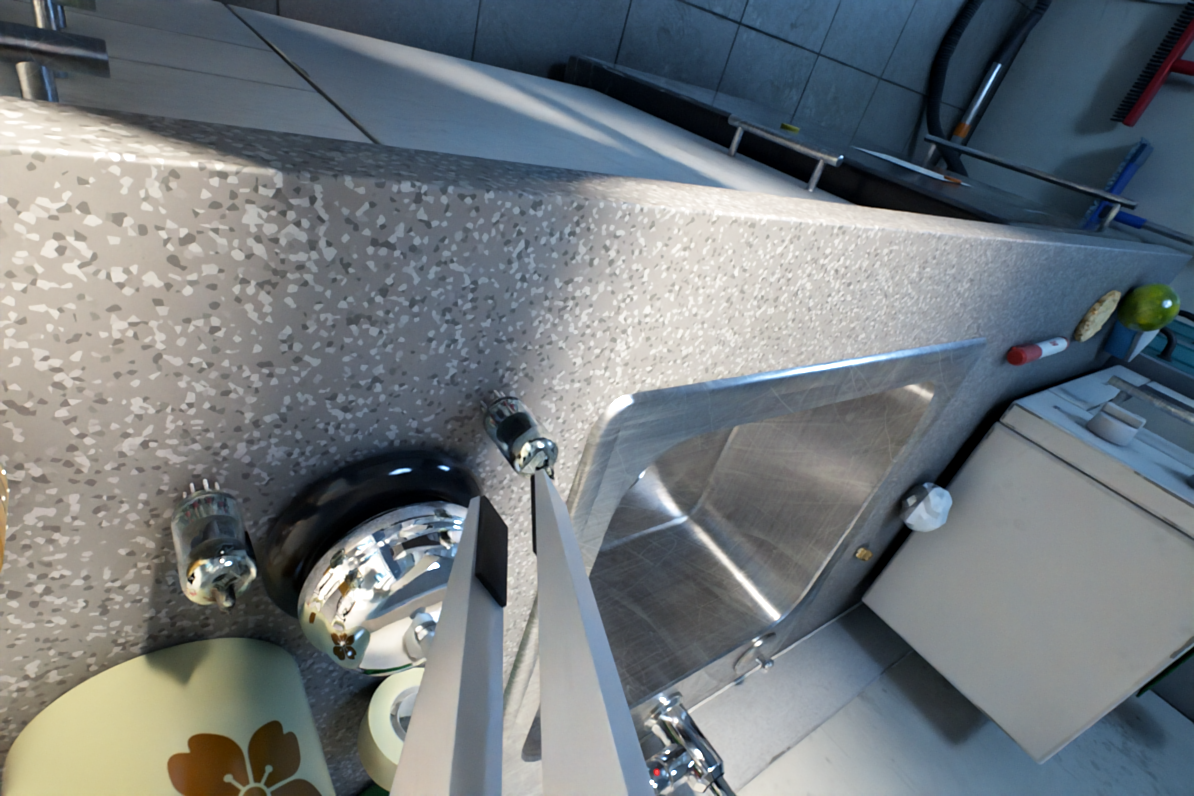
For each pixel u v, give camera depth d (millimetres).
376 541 200
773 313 319
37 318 140
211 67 405
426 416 224
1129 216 1735
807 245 301
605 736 109
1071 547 657
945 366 521
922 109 1844
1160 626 606
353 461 217
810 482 680
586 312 240
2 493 147
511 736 446
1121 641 632
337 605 196
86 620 193
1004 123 2008
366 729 284
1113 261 644
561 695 119
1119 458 619
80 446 161
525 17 1036
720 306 289
